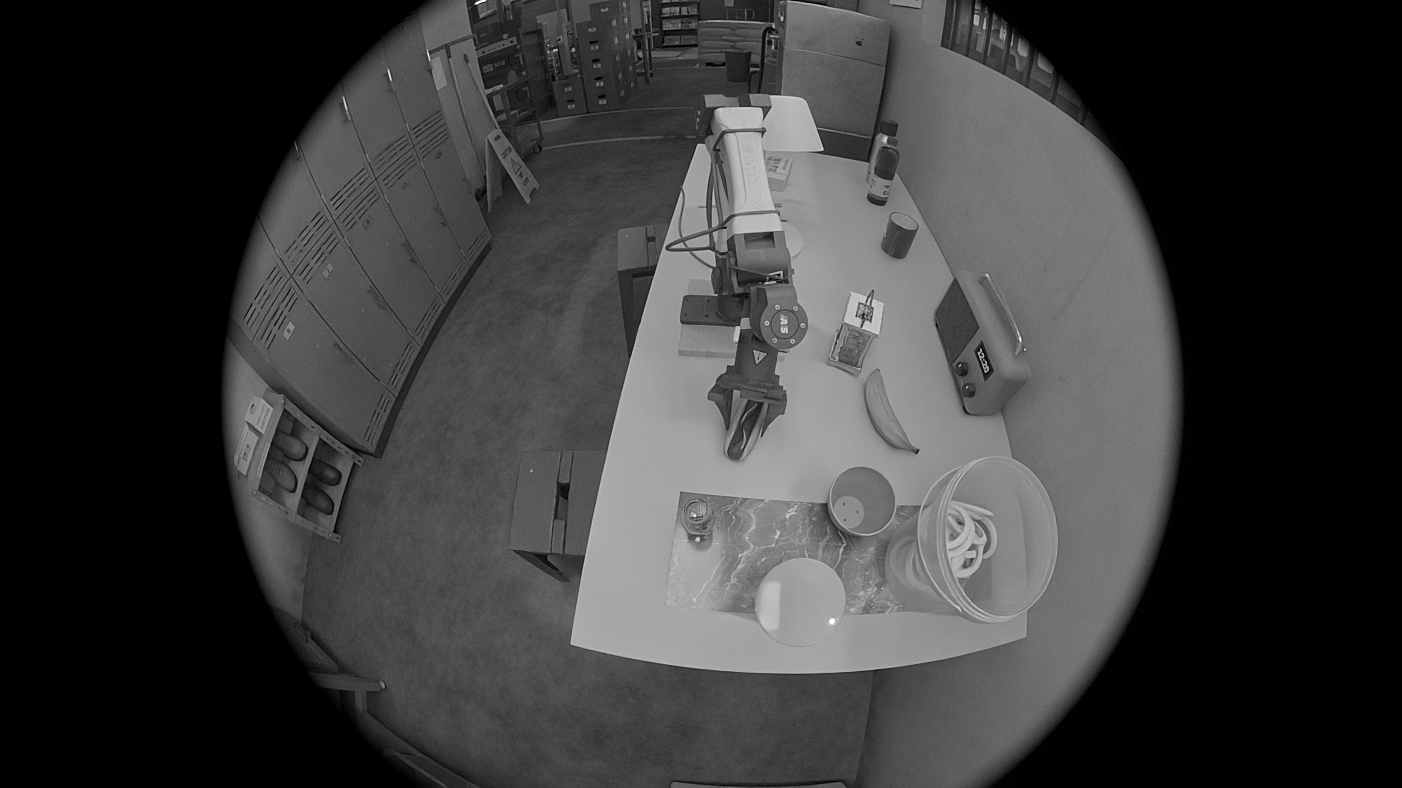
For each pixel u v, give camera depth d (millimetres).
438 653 959
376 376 1294
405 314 1443
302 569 988
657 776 786
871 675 948
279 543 859
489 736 808
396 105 930
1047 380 477
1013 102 413
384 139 965
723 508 546
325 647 824
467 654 976
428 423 1471
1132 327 260
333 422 1038
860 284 790
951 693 531
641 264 1267
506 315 1794
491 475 1347
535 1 5481
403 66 823
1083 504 350
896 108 1033
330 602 965
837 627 449
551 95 3868
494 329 1747
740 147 416
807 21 849
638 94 3976
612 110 3591
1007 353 497
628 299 1372
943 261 852
